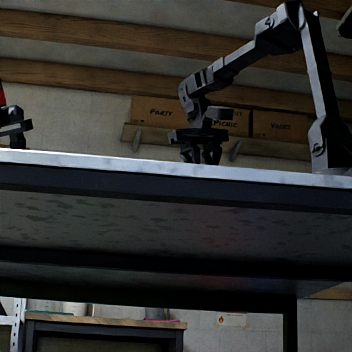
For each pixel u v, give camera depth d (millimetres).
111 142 3815
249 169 677
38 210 816
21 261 1041
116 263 1062
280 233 891
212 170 670
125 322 2968
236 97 4026
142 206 780
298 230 872
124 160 659
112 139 3823
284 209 687
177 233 909
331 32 3411
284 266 1105
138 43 3366
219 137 1355
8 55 3771
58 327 2915
